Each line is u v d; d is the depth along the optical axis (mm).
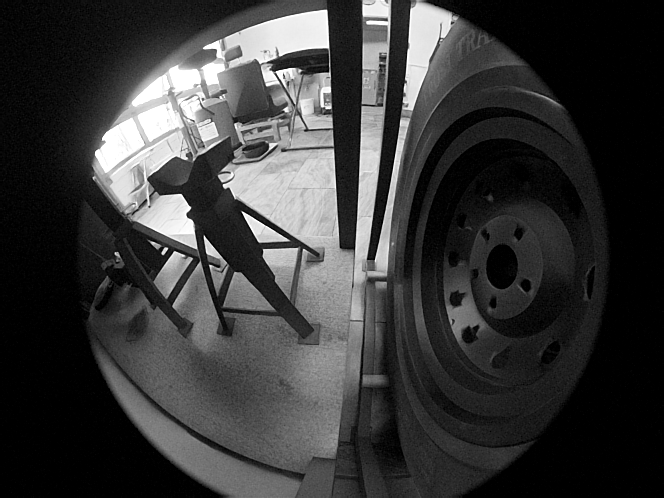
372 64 3444
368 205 859
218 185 157
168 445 92
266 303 329
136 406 122
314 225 776
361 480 126
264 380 238
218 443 152
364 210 834
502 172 166
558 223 101
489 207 228
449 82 108
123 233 167
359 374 417
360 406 322
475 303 259
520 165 187
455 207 288
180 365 231
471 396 120
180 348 253
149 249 230
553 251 103
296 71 2196
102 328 225
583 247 68
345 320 308
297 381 241
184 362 236
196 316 302
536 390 54
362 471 140
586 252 63
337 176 261
